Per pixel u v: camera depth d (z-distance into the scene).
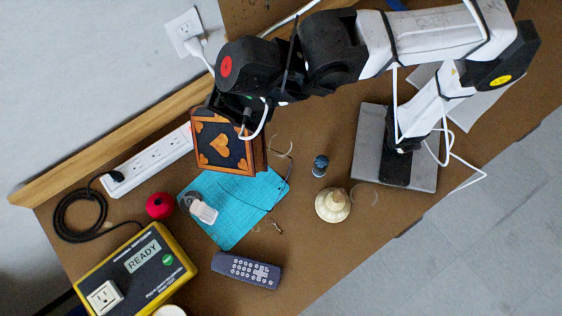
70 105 0.714
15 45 0.551
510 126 0.905
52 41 0.582
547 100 0.925
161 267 0.748
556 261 1.680
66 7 0.552
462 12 0.425
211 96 0.516
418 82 0.940
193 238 0.827
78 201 0.853
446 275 1.662
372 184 0.863
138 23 0.656
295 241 0.825
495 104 0.923
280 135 0.900
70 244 0.824
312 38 0.408
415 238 1.710
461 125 0.905
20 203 0.802
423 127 0.695
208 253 0.817
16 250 1.029
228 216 0.840
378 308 1.621
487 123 0.908
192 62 0.839
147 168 0.842
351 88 0.937
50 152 0.788
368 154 0.868
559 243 1.703
